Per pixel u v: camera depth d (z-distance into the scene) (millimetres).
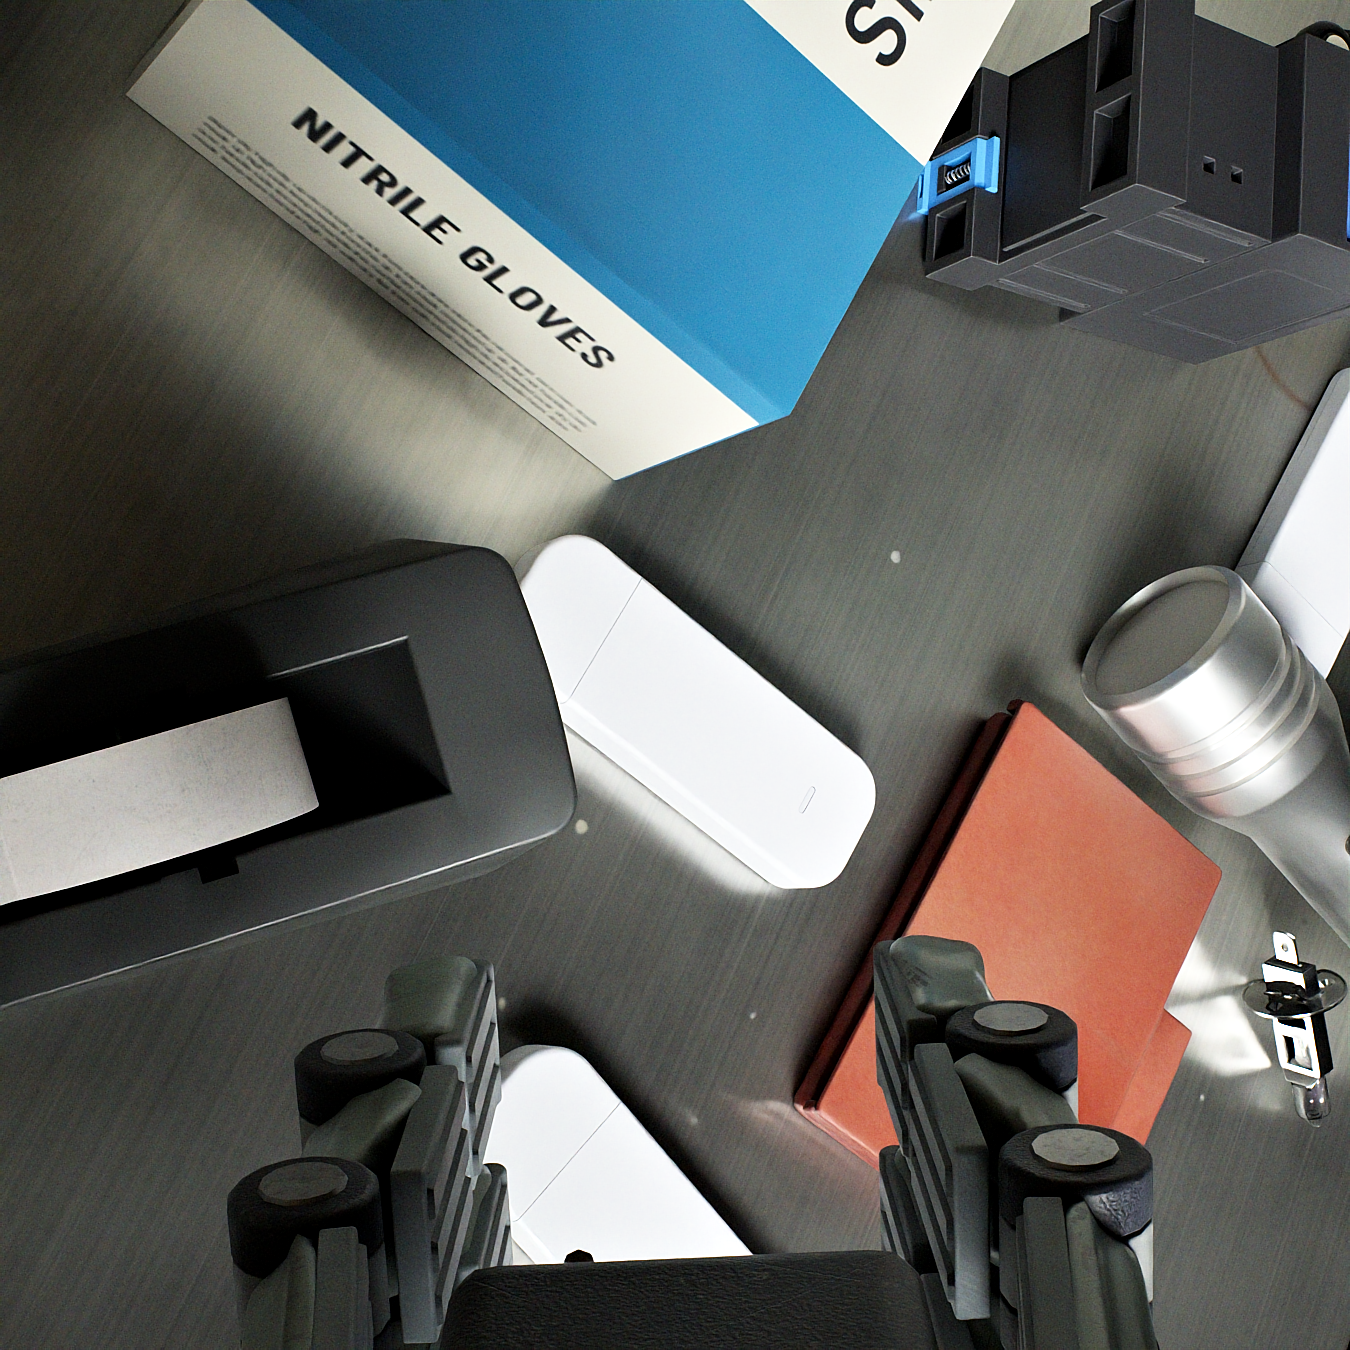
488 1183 273
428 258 404
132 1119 385
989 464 499
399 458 425
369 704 373
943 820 476
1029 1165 206
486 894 424
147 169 405
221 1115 393
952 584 490
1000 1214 210
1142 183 432
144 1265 384
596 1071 432
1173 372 532
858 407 482
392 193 389
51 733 346
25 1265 373
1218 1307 507
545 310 400
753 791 444
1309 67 456
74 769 328
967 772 480
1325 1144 530
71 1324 376
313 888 356
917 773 480
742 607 461
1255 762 480
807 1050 458
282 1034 401
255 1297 201
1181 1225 504
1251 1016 522
